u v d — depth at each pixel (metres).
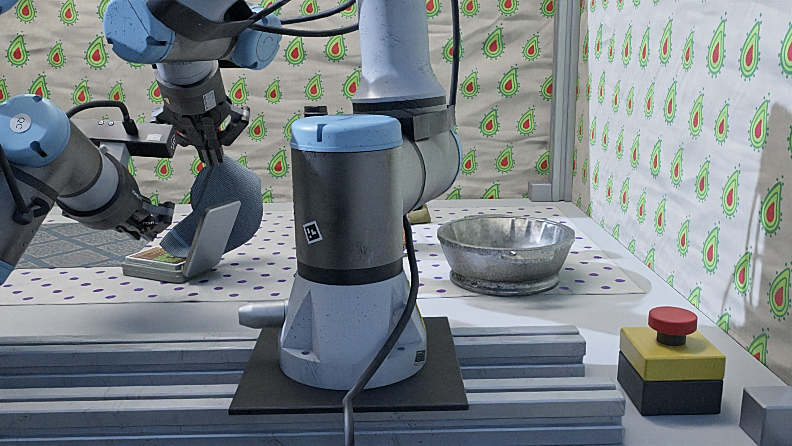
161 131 0.807
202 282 0.978
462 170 1.457
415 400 0.556
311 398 0.561
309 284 0.585
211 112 0.907
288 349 0.598
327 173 0.553
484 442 0.573
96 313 0.877
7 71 1.398
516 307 0.875
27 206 0.629
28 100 0.627
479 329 0.705
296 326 0.594
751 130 0.729
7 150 0.614
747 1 0.733
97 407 0.565
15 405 0.570
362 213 0.561
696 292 0.866
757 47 0.715
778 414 0.560
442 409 0.550
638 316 0.841
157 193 1.460
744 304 0.750
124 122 0.791
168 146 0.802
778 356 0.687
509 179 1.463
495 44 1.398
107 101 0.758
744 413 0.591
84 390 0.593
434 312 0.863
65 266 1.059
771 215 0.694
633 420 0.613
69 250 1.141
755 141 0.722
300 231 0.583
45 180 0.638
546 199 1.436
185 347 0.674
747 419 0.586
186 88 0.838
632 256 1.071
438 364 0.617
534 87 1.419
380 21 0.648
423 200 0.661
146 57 0.630
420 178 0.625
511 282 0.906
